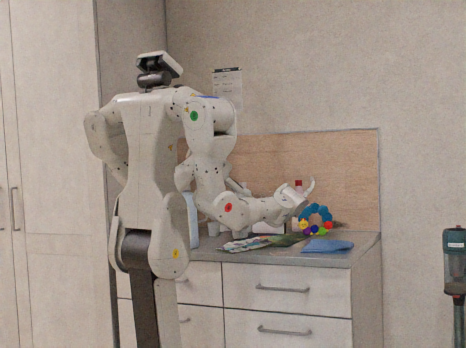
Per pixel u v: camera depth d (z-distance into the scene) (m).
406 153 2.368
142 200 1.791
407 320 2.423
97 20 2.304
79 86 2.343
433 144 2.321
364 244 2.169
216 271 2.153
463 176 2.285
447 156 2.303
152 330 1.811
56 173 2.430
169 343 1.835
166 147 1.812
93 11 2.285
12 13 2.456
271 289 2.024
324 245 2.132
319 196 2.521
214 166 1.704
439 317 2.368
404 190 2.383
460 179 2.290
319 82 2.493
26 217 2.520
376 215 2.426
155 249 1.718
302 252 2.066
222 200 1.732
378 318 2.368
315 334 2.012
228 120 1.719
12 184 2.535
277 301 2.061
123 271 1.852
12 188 2.500
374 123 2.411
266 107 2.603
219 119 1.681
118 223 1.833
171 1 2.758
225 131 1.759
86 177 2.367
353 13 2.409
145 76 1.845
